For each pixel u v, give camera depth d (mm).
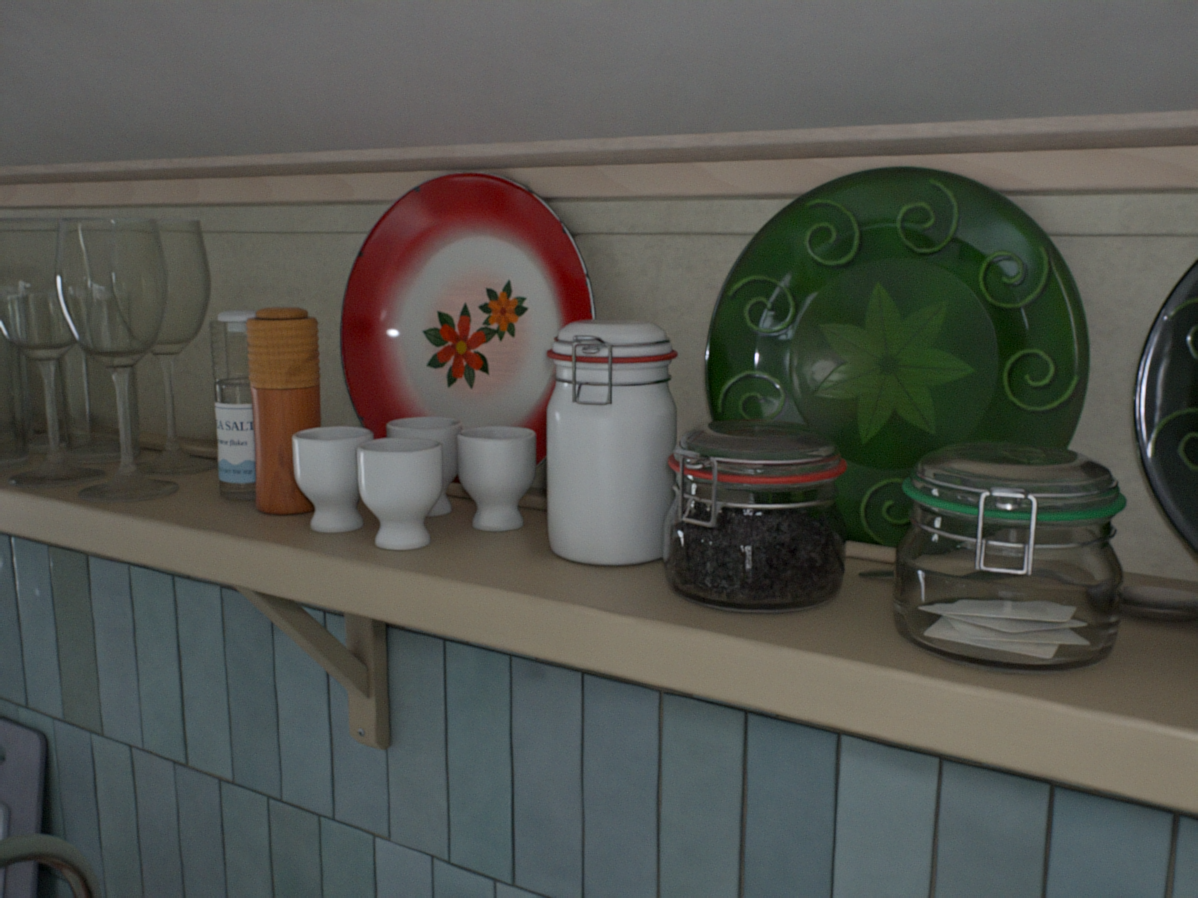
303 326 758
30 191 1106
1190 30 483
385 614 662
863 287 692
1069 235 635
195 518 766
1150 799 455
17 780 1286
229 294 1008
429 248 864
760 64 585
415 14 586
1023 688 484
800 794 782
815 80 595
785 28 539
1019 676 497
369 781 1008
